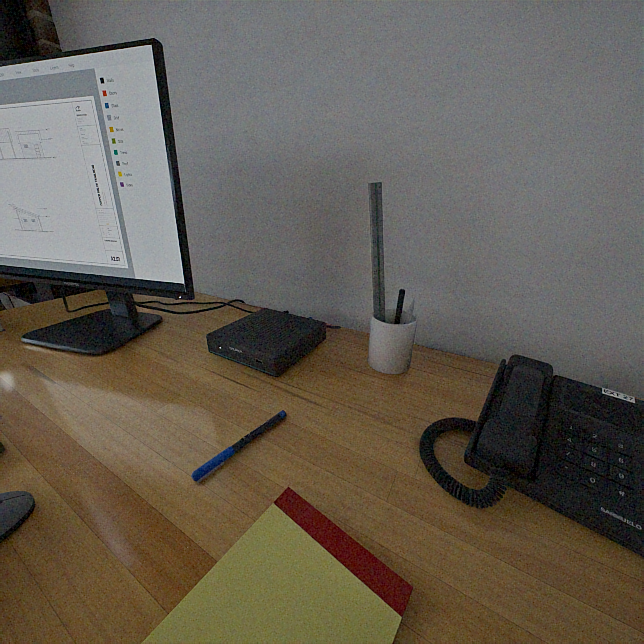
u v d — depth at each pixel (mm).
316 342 588
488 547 257
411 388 475
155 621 209
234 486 308
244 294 903
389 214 598
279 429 386
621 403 346
